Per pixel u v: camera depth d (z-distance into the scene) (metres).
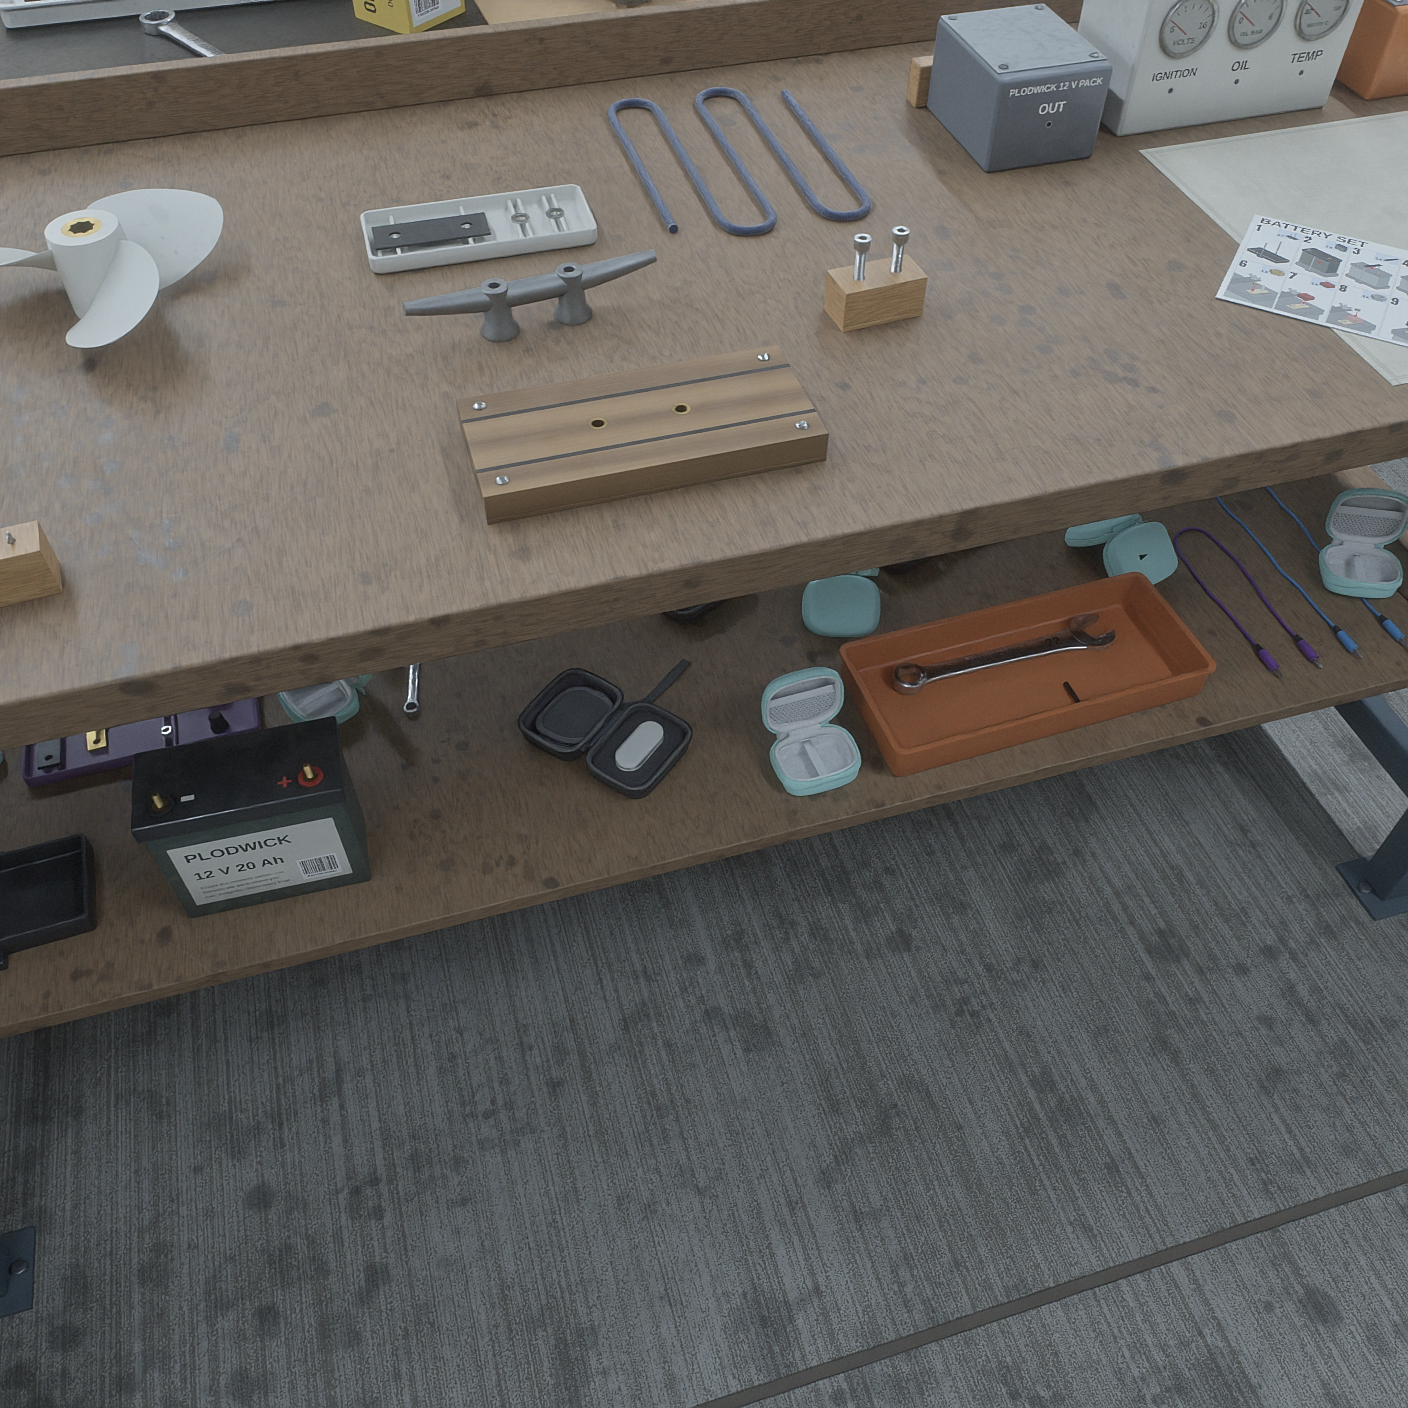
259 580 0.815
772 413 0.892
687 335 0.995
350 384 0.951
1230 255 1.076
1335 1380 1.334
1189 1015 1.603
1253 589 1.473
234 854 1.126
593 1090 1.535
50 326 0.998
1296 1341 1.358
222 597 0.804
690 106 1.250
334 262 1.061
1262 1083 1.546
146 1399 1.316
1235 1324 1.369
